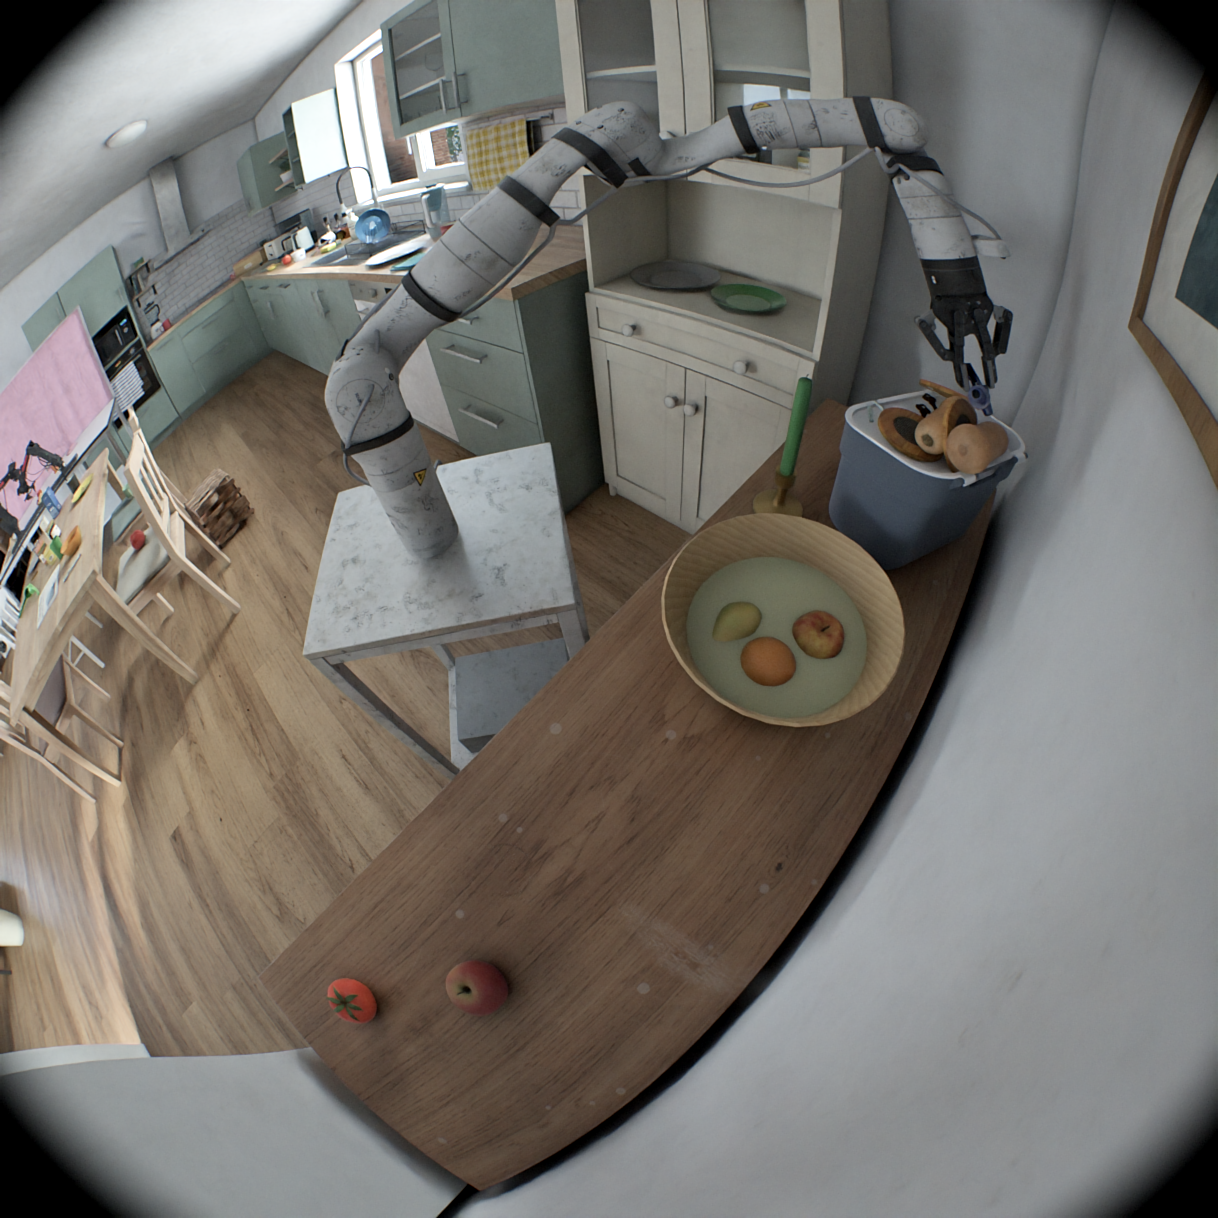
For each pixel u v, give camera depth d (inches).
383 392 19.79
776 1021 12.02
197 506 73.42
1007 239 26.04
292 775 52.52
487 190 61.51
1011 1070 2.40
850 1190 2.22
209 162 65.08
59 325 43.68
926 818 14.19
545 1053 14.27
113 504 81.83
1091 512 11.46
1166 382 5.15
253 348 125.98
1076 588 10.98
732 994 15.52
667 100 25.15
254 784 51.56
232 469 92.90
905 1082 4.32
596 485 75.89
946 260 13.92
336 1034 13.76
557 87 29.67
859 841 20.25
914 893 10.98
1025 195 20.32
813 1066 7.56
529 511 30.36
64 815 42.04
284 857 46.33
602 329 51.43
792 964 15.58
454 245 16.43
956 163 23.27
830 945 13.80
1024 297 29.31
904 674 22.93
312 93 50.43
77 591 34.64
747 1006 15.70
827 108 10.77
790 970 15.21
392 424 21.30
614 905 18.06
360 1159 7.93
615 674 24.05
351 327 75.91
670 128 27.65
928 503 20.41
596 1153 10.28
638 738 22.18
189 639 65.45
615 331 50.85
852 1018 8.28
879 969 9.31
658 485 65.74
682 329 44.72
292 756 54.00
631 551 69.36
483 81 31.34
